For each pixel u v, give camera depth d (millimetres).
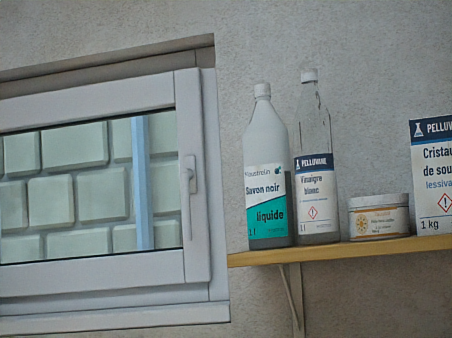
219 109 1621
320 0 1565
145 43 1679
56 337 1715
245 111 1604
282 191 1445
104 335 1680
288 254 1359
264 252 1372
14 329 1750
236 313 1592
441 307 1470
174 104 1751
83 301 1809
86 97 1804
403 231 1369
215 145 1726
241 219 1597
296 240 1560
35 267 1827
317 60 1562
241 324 1588
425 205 1354
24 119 1852
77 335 1700
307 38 1570
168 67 1768
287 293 1471
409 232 1385
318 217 1400
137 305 1768
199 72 1733
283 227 1441
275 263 1366
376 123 1521
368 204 1366
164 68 1771
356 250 1323
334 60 1552
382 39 1524
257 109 1478
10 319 1770
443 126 1351
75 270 1794
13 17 1782
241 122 1606
